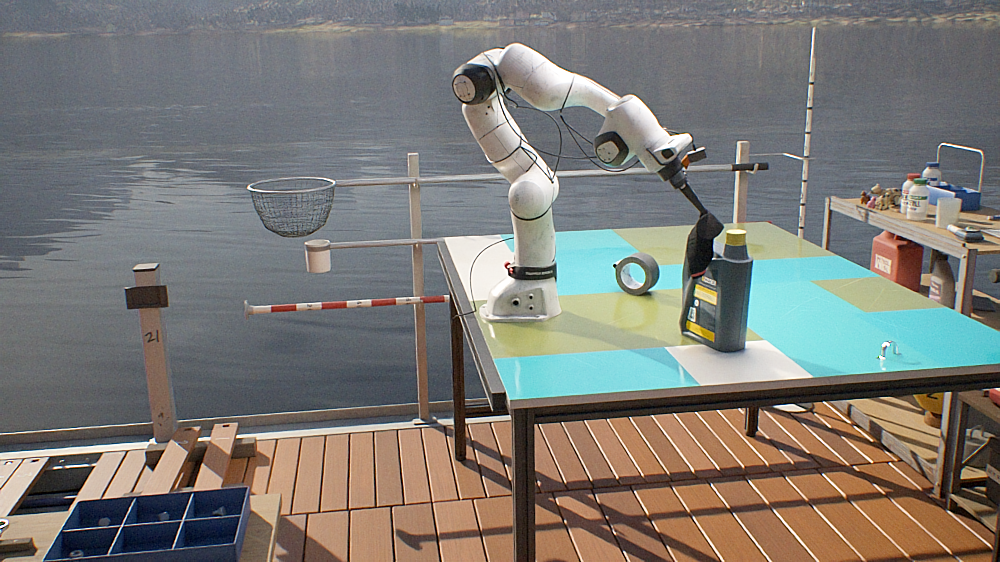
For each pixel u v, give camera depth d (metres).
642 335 2.325
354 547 3.041
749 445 3.732
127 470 3.603
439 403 4.080
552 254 2.464
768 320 2.425
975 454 3.273
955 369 2.082
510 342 2.291
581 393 1.966
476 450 3.721
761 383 2.018
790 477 3.455
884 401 3.972
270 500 1.726
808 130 3.791
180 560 1.491
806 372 2.061
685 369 2.092
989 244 3.154
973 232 3.183
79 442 3.855
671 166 2.124
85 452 3.762
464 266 3.027
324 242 3.723
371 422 4.000
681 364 2.123
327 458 3.675
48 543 1.593
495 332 2.368
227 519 1.590
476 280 2.857
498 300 2.459
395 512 3.255
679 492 3.359
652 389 1.983
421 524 3.173
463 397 3.565
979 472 3.336
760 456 3.632
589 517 3.200
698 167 3.826
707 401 2.032
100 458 3.710
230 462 3.655
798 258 3.054
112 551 1.497
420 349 3.917
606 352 2.209
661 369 2.094
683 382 2.016
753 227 3.527
